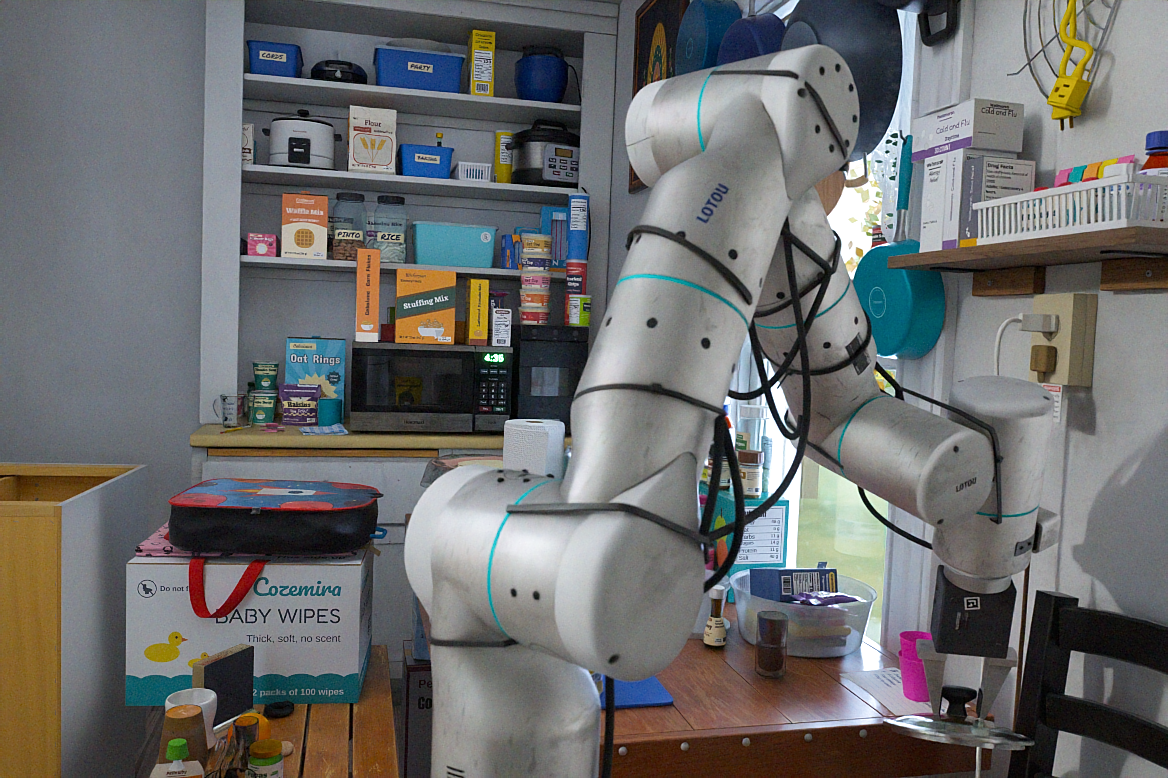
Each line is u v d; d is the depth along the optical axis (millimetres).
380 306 3545
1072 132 1198
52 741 1984
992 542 941
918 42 1499
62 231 3271
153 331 3363
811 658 1421
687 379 629
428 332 3027
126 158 3304
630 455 608
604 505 583
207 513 1898
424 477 3019
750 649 1453
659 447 614
